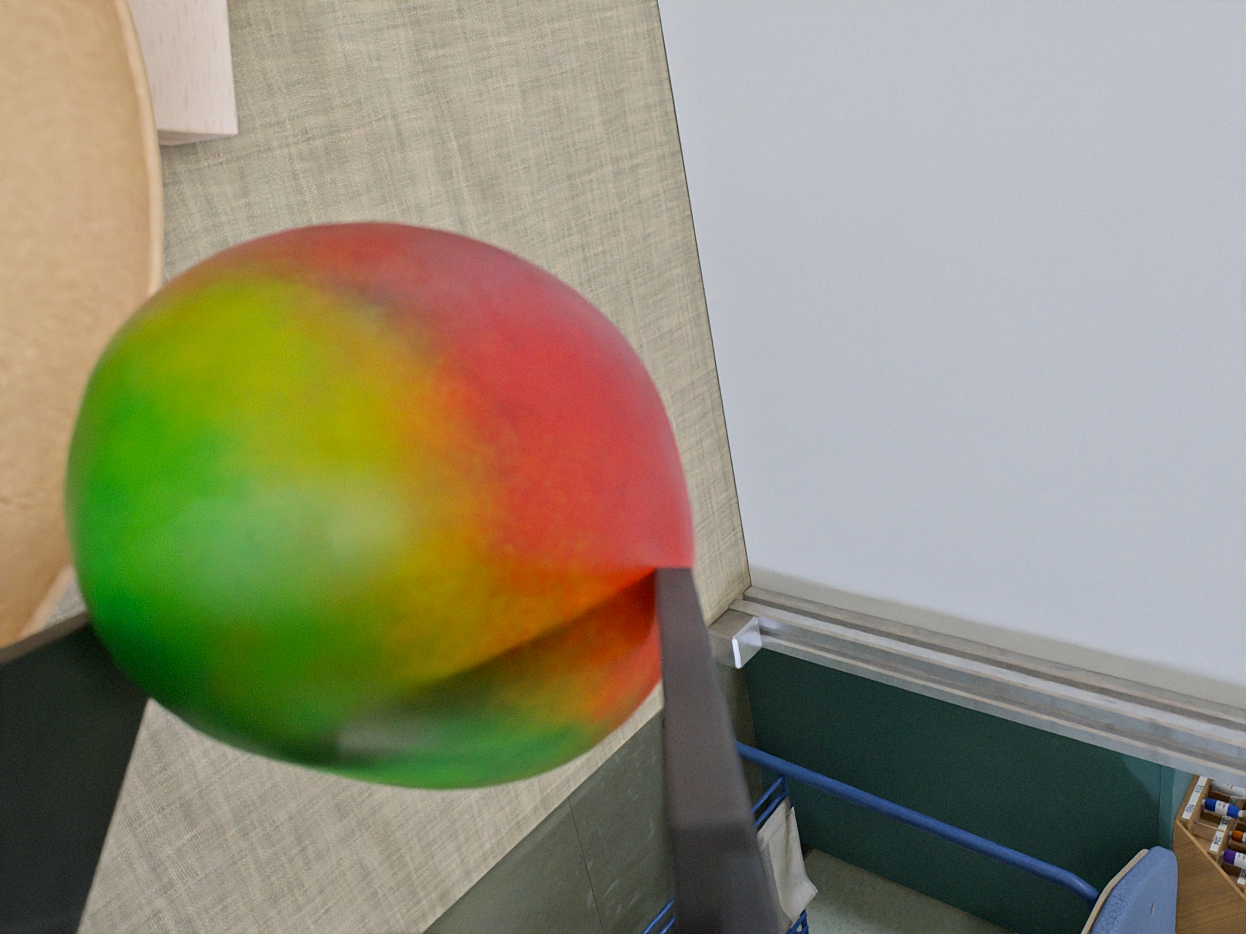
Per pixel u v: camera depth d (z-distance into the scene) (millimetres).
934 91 350
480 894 1583
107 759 119
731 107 402
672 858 59
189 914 304
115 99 200
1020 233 352
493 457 109
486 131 348
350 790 343
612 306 407
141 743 286
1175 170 314
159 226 202
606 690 127
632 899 1883
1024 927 1874
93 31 196
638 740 1832
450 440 106
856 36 359
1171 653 383
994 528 408
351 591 99
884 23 351
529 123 362
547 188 373
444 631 106
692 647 94
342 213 311
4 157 203
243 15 280
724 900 59
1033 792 1731
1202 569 362
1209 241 317
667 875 1957
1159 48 303
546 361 120
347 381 103
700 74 404
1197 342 331
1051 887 1793
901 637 453
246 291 106
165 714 291
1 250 205
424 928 376
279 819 324
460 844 384
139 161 201
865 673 458
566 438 118
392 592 101
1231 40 291
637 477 128
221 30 236
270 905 325
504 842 402
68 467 103
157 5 226
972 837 1528
